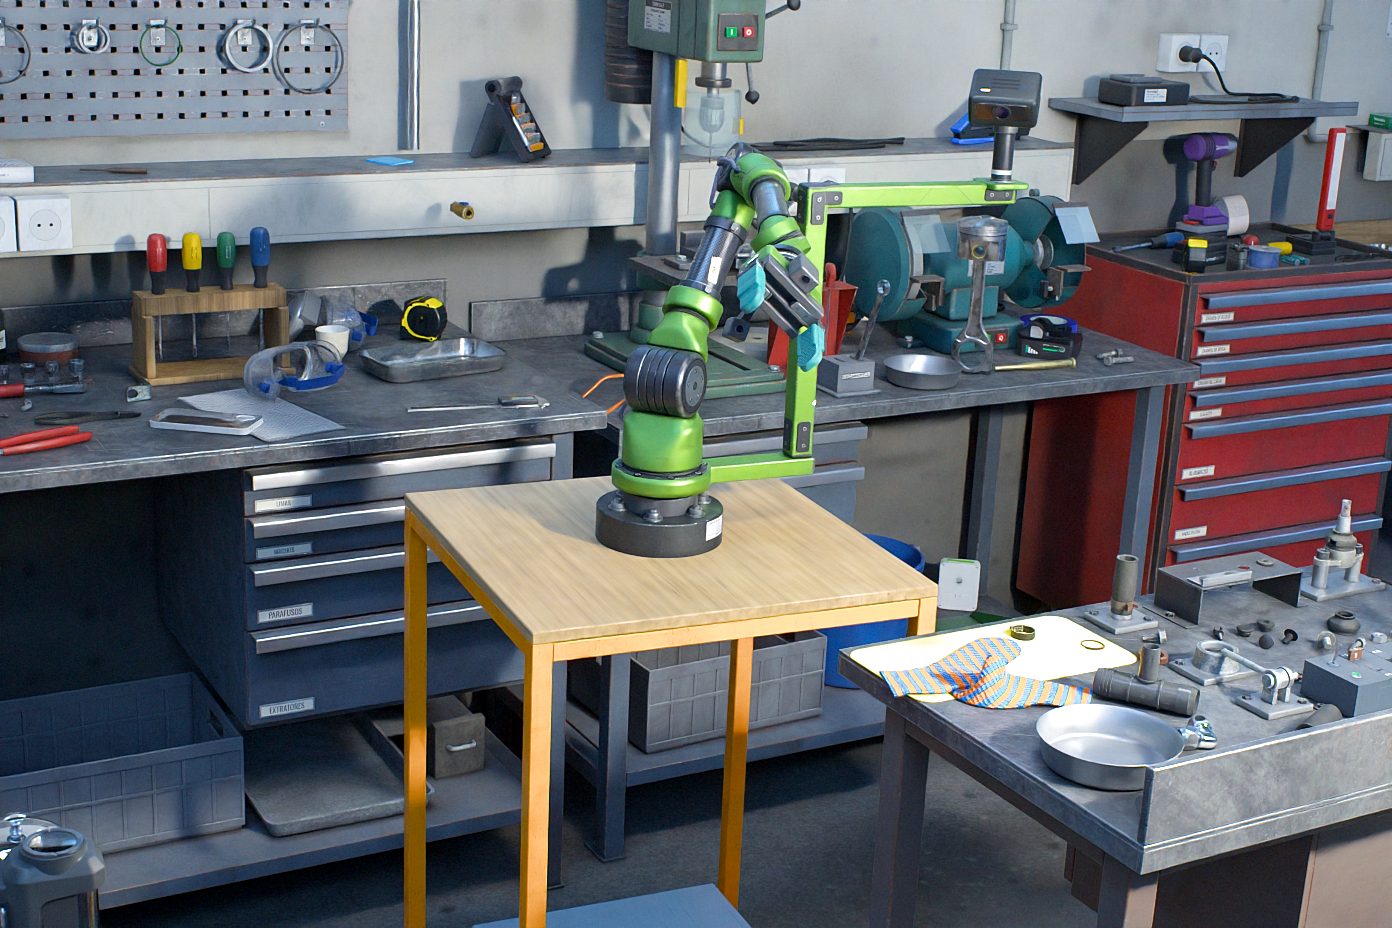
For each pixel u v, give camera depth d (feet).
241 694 10.441
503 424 10.384
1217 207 14.817
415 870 9.636
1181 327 13.506
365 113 11.938
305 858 10.756
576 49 12.494
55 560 11.777
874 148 13.331
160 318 10.794
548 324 12.893
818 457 11.892
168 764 10.639
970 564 14.601
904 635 13.295
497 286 12.689
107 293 11.484
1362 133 16.085
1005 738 6.855
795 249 7.576
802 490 11.902
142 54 11.074
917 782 7.517
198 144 11.499
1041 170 13.826
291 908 11.277
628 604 7.907
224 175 11.068
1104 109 13.899
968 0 13.840
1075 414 14.577
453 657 10.856
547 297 12.842
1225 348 13.699
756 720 12.483
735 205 8.640
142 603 12.120
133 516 11.937
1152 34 14.729
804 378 8.828
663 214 12.144
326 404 10.528
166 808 10.706
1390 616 8.179
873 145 13.312
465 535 8.611
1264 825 6.384
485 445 10.571
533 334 12.860
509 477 10.711
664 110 11.956
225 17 11.304
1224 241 14.129
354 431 10.069
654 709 12.031
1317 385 14.119
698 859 12.051
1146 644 7.135
